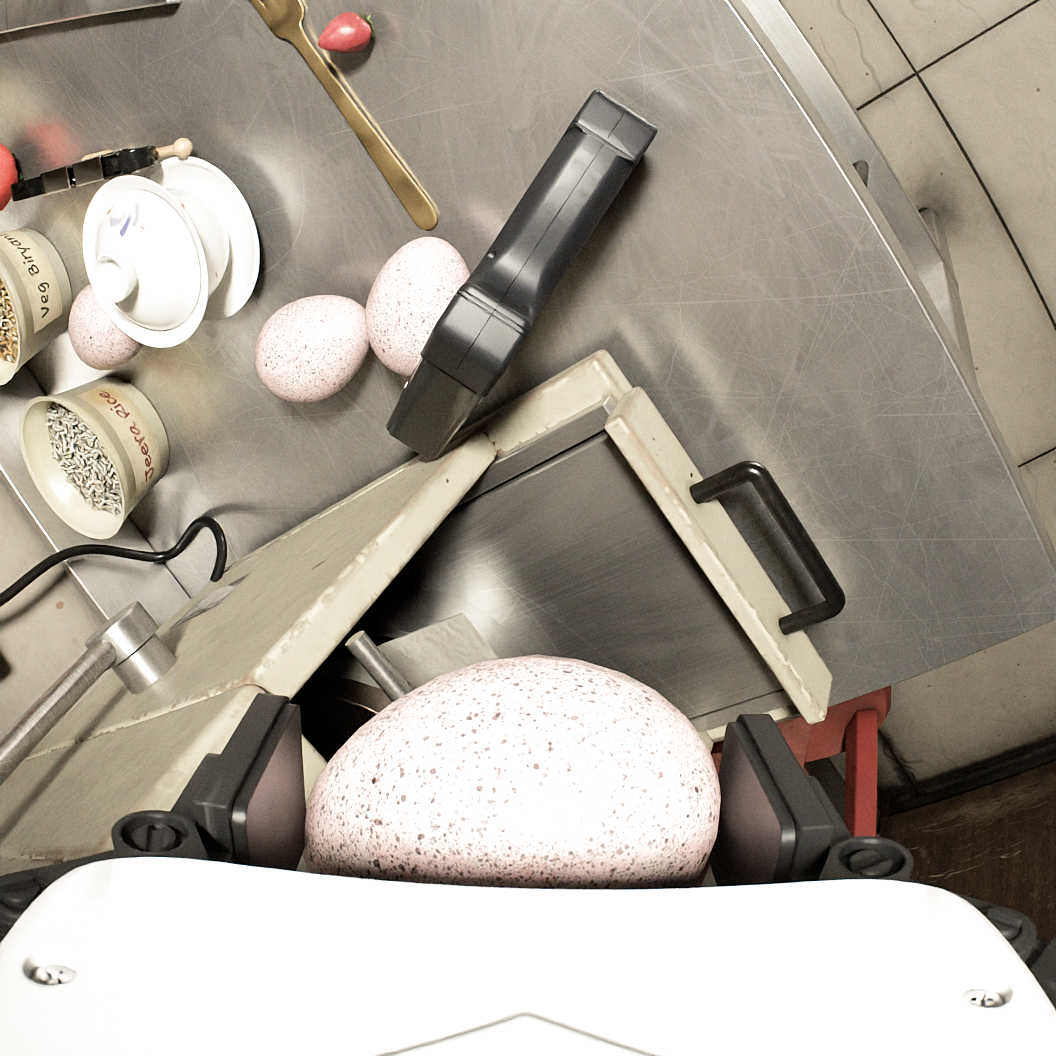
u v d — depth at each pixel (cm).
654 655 50.4
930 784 156.2
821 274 42.9
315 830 14.0
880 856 10.5
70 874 7.2
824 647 51.2
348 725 46.0
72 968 5.9
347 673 47.1
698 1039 5.6
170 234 48.0
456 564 53.0
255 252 52.8
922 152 115.4
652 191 44.5
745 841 12.6
